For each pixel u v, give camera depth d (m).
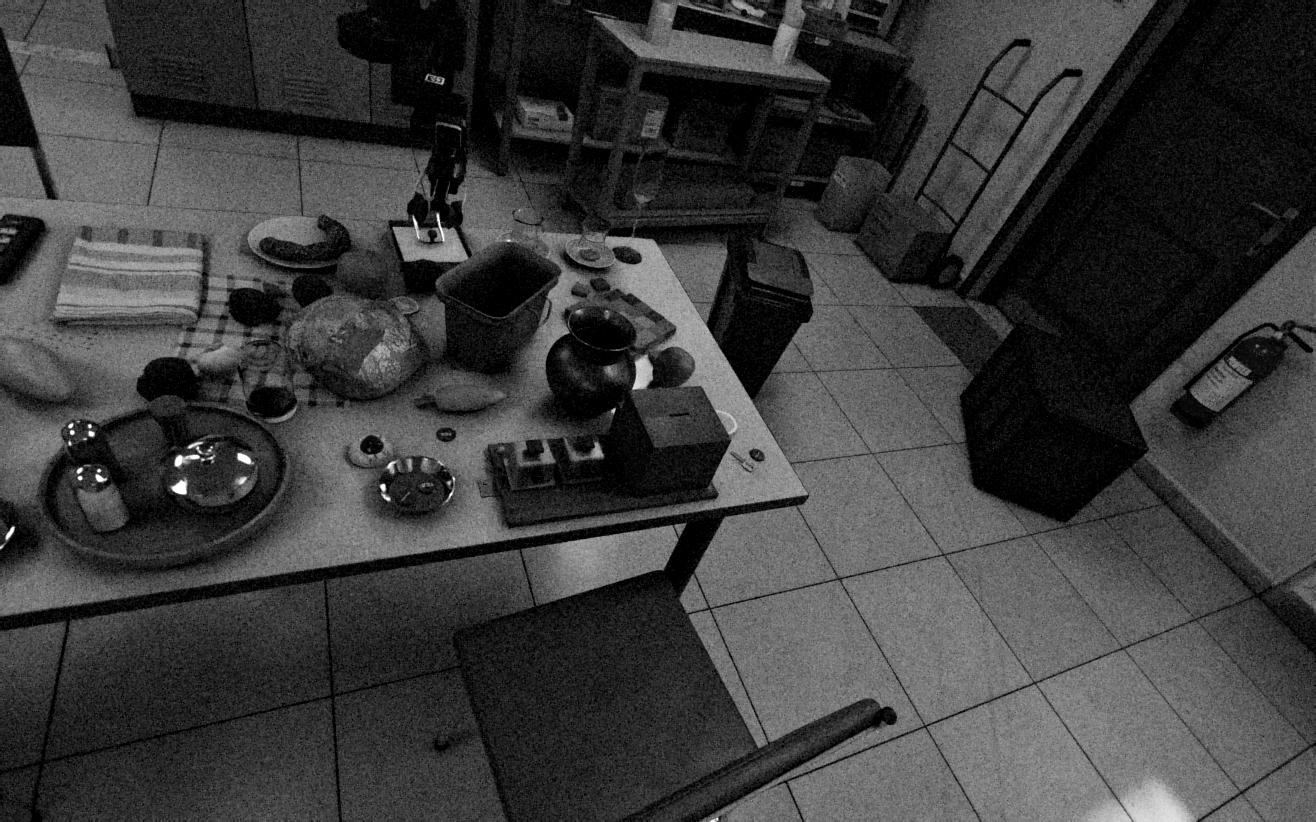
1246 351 2.458
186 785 1.219
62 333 0.929
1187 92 2.867
